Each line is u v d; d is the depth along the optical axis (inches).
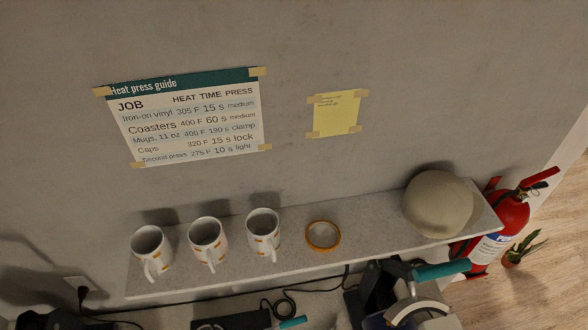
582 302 71.95
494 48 24.72
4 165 24.08
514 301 74.55
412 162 33.45
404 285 49.33
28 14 16.85
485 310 73.64
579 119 40.41
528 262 81.78
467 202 29.89
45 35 17.96
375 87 25.55
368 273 40.94
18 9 16.49
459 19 22.37
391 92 26.21
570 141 43.86
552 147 36.83
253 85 23.31
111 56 19.87
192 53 20.84
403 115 28.33
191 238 29.36
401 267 33.50
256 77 22.89
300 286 49.79
